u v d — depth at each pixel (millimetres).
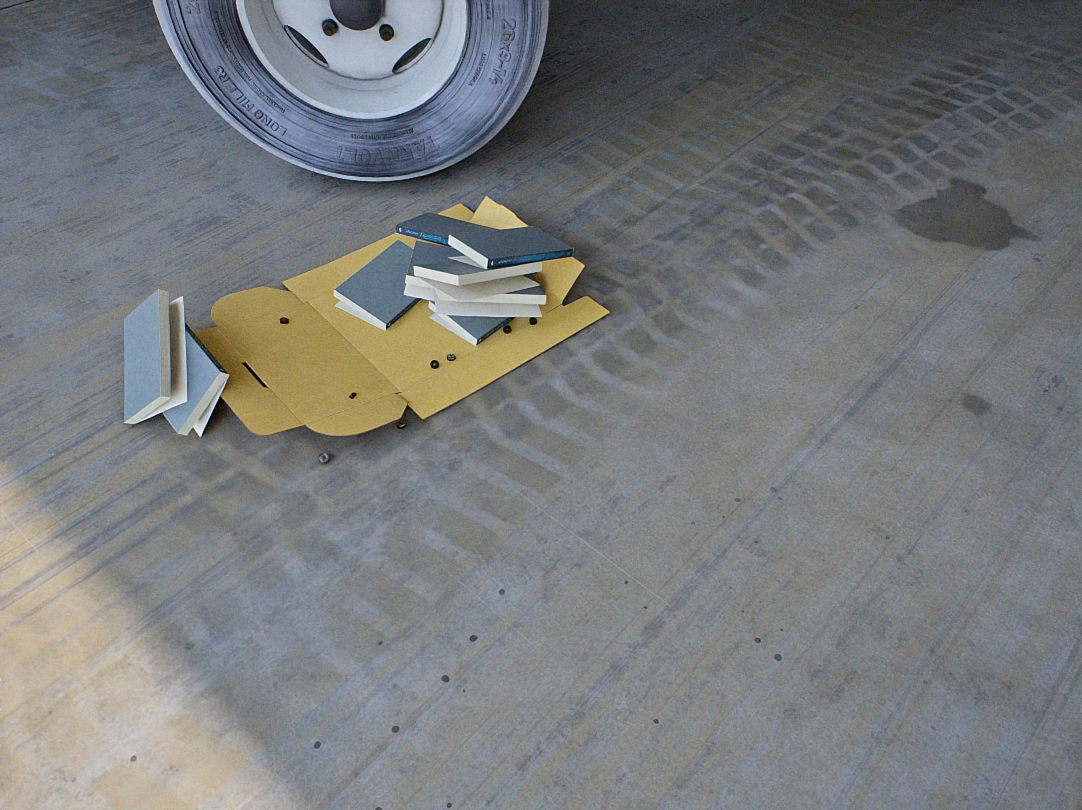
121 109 1858
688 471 1200
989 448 1240
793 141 1820
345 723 948
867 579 1086
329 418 1214
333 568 1083
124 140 1773
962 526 1145
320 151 1599
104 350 1346
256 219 1593
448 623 1033
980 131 1858
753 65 2058
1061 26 2226
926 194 1689
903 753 937
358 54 1539
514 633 1025
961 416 1282
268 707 959
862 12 2274
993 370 1351
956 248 1569
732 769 921
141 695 967
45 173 1683
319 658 999
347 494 1162
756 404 1291
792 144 1811
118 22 2150
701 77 2012
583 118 1873
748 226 1606
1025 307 1457
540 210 1631
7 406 1262
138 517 1131
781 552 1111
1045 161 1778
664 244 1564
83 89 1914
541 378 1321
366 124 1578
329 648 1008
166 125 1817
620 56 2080
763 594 1068
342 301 1401
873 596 1069
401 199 1648
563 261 1449
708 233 1589
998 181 1724
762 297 1465
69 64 1992
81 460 1195
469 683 982
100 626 1024
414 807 889
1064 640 1034
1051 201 1677
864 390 1316
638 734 945
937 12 2279
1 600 1045
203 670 988
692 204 1653
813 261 1536
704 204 1654
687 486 1182
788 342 1388
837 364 1354
